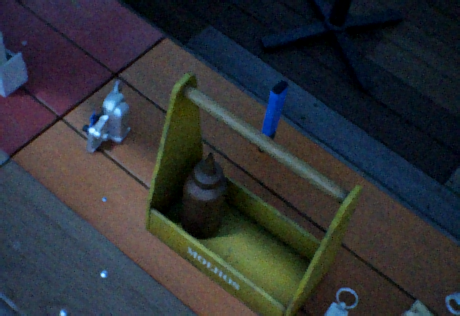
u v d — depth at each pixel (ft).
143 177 3.840
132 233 3.651
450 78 8.816
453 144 8.248
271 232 3.705
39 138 3.896
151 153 3.930
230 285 3.466
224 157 3.995
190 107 3.169
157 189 3.416
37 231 3.413
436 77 8.791
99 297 3.271
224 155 3.987
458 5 9.552
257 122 4.133
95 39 4.329
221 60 8.522
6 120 3.934
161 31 8.661
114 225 3.663
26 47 4.231
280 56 8.672
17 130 3.907
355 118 8.286
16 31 4.289
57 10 4.421
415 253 3.785
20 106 3.996
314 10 9.174
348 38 8.751
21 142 3.868
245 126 2.911
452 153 8.176
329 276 3.652
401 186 7.840
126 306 3.263
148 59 4.293
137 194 3.779
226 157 3.984
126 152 3.914
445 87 8.718
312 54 8.752
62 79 4.134
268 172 3.954
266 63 8.584
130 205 3.738
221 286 3.538
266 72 8.504
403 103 8.497
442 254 3.802
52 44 4.268
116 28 4.398
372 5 9.353
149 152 3.932
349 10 9.250
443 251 3.813
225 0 9.081
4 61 3.872
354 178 4.001
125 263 3.378
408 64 8.854
